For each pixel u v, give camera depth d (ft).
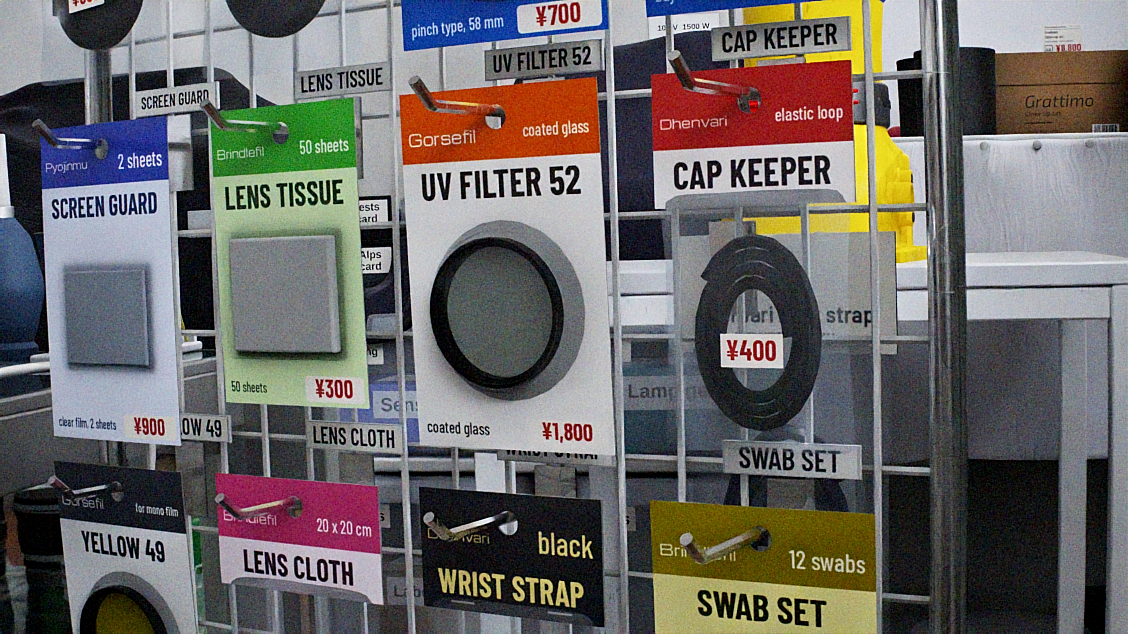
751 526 1.704
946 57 1.645
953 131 1.652
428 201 1.879
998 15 6.046
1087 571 6.217
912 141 4.823
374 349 5.540
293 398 1.989
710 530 1.730
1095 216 4.726
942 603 1.681
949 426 1.668
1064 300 3.308
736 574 1.719
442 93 1.852
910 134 5.391
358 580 1.939
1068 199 4.702
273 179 1.973
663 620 1.773
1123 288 3.276
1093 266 3.287
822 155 1.634
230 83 6.365
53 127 6.469
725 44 1.778
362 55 6.703
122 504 2.128
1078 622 4.553
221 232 2.027
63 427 2.183
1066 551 4.549
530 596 1.833
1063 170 4.715
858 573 1.645
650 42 6.049
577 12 1.773
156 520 2.096
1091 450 4.735
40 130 2.004
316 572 1.974
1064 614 4.561
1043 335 4.727
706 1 1.723
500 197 1.826
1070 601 4.555
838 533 1.652
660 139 1.730
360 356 1.926
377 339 5.461
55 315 2.175
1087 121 5.168
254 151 1.985
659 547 1.765
